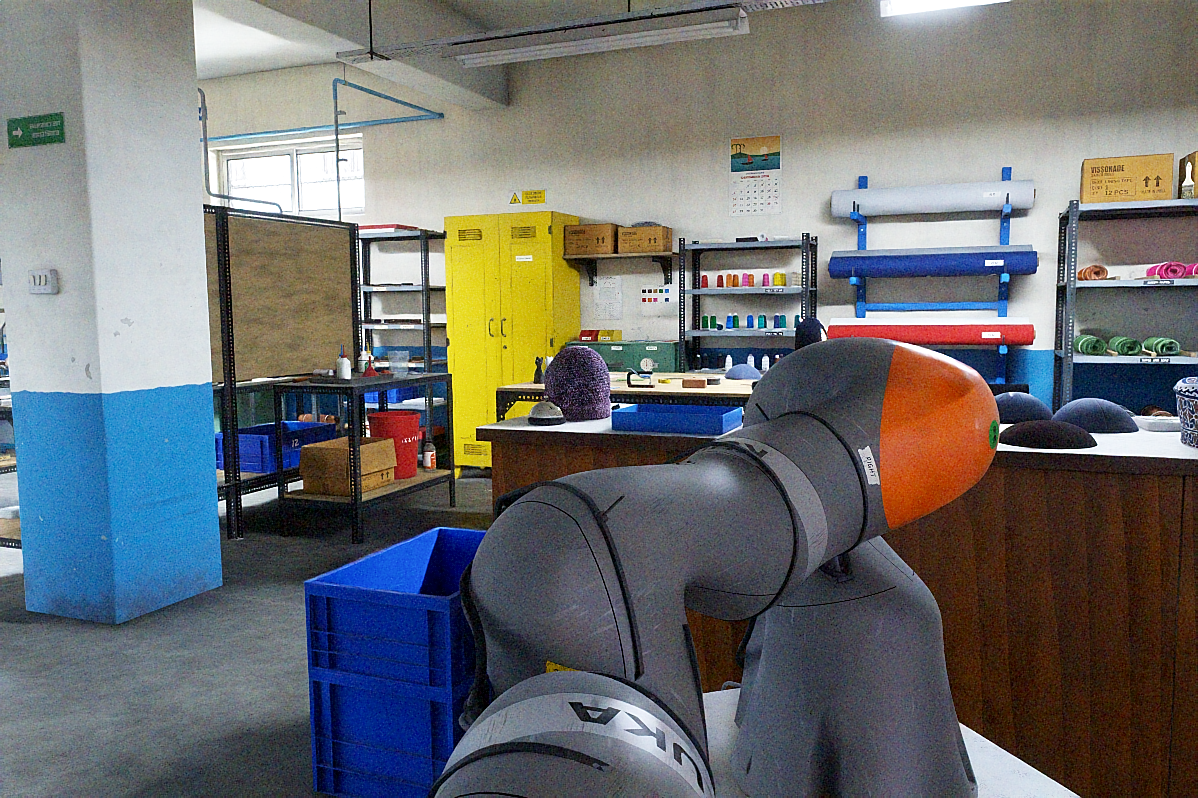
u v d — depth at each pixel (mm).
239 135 7418
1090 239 5296
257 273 4974
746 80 5940
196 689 2932
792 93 5841
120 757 2490
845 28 5686
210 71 7339
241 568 4306
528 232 6119
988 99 5426
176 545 3808
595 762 384
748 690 1049
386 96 6106
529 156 6558
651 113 6196
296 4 4532
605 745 395
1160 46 5083
